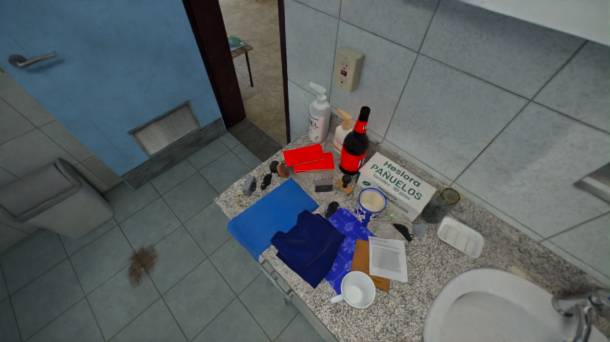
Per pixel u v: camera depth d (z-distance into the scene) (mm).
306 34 831
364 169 826
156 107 1546
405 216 795
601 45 394
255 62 2777
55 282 1441
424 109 680
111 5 1120
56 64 1101
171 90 1552
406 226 784
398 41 622
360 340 611
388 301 661
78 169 1582
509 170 611
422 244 750
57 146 1426
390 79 702
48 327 1312
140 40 1278
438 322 618
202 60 1586
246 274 1468
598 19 233
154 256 1529
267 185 868
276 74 2644
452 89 596
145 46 1310
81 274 1467
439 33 547
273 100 2395
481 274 685
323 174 900
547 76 461
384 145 864
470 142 641
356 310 648
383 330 623
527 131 535
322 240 739
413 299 663
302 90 1028
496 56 498
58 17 1023
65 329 1307
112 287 1426
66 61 1119
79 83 1199
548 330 630
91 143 1393
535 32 439
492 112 563
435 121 678
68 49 1101
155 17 1268
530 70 473
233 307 1368
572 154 502
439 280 691
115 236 1603
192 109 1739
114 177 1791
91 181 1687
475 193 720
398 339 612
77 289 1420
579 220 564
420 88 653
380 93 755
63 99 1190
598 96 429
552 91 468
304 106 1085
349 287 670
